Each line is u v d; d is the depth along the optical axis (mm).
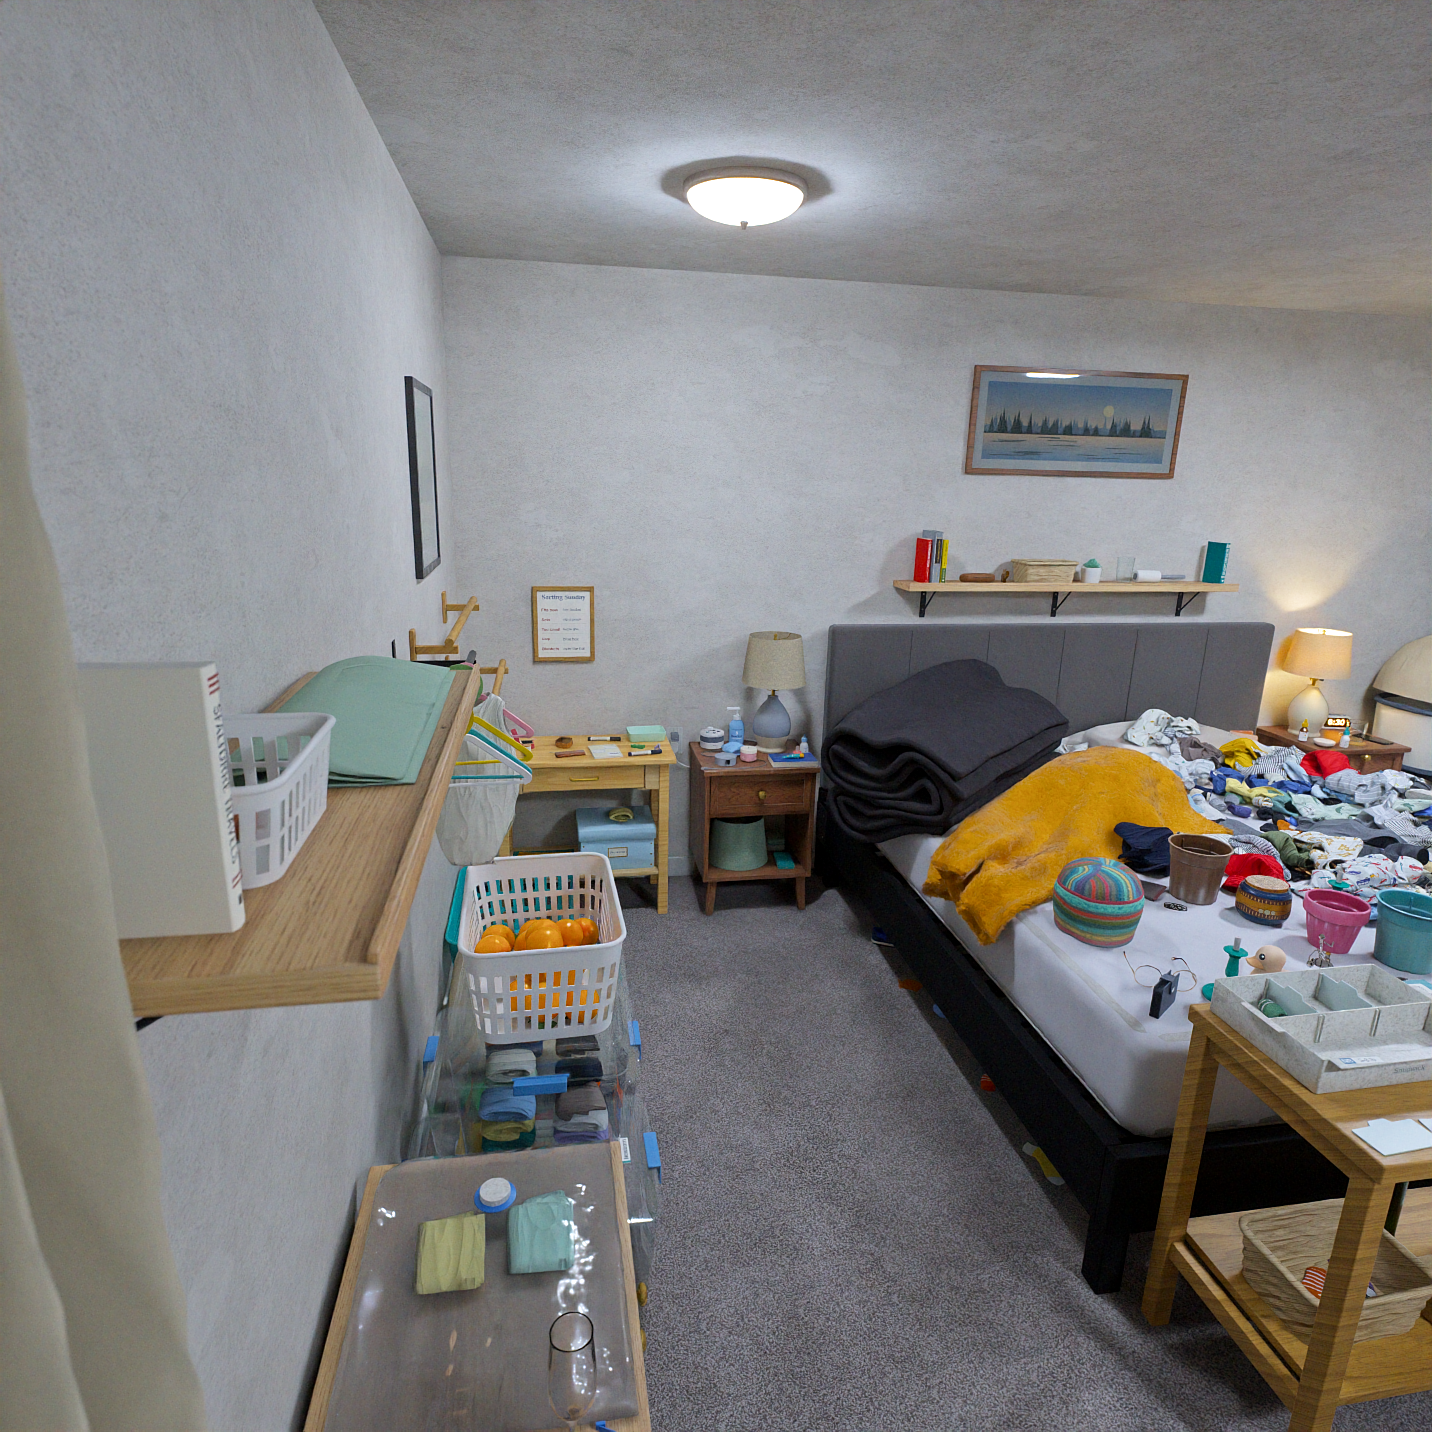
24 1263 309
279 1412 1135
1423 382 3964
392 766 889
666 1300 1926
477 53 1619
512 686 3618
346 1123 1520
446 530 3187
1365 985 1792
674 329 3378
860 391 3555
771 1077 2645
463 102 1839
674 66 1651
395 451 2153
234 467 1044
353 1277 1367
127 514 777
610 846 3530
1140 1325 1895
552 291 3274
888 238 2811
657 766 3445
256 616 1111
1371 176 2144
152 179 841
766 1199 2200
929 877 2754
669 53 1600
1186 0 1383
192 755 559
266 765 812
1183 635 3963
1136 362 3717
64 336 681
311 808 750
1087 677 3934
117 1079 380
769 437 3540
